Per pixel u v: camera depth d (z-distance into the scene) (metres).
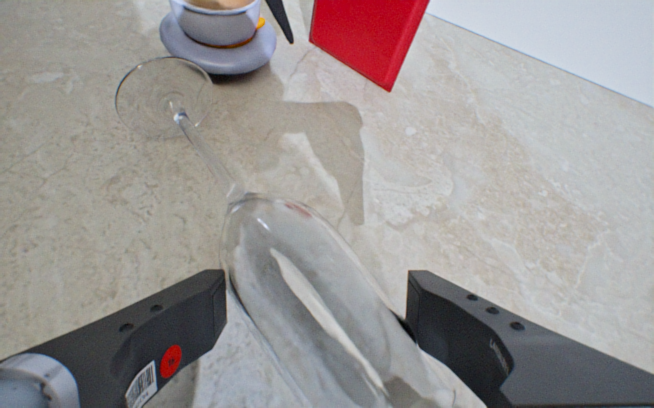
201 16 0.212
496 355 0.091
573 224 0.247
